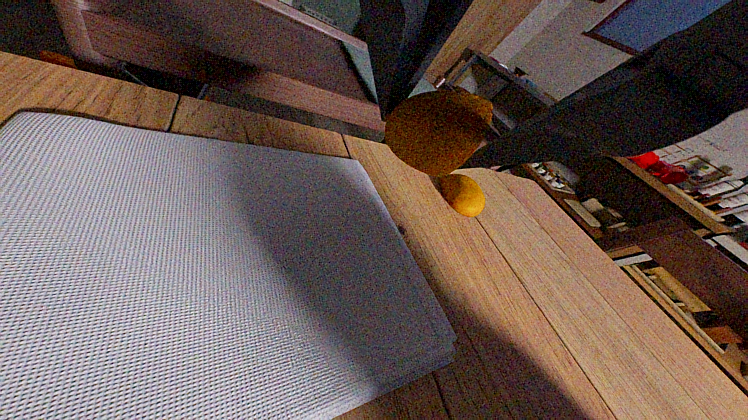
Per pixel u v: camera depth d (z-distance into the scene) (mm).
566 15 2060
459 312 165
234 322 102
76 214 102
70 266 91
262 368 95
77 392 73
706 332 1027
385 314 134
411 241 191
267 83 264
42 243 91
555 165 1834
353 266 147
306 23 513
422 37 96
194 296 101
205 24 307
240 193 146
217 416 81
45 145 113
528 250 268
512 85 2328
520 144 84
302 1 2841
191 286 103
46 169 108
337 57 465
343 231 162
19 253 87
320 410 94
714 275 403
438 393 123
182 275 105
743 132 1311
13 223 91
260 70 250
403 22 73
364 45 577
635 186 1624
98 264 95
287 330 108
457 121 96
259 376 93
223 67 241
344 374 106
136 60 221
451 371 134
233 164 158
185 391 82
